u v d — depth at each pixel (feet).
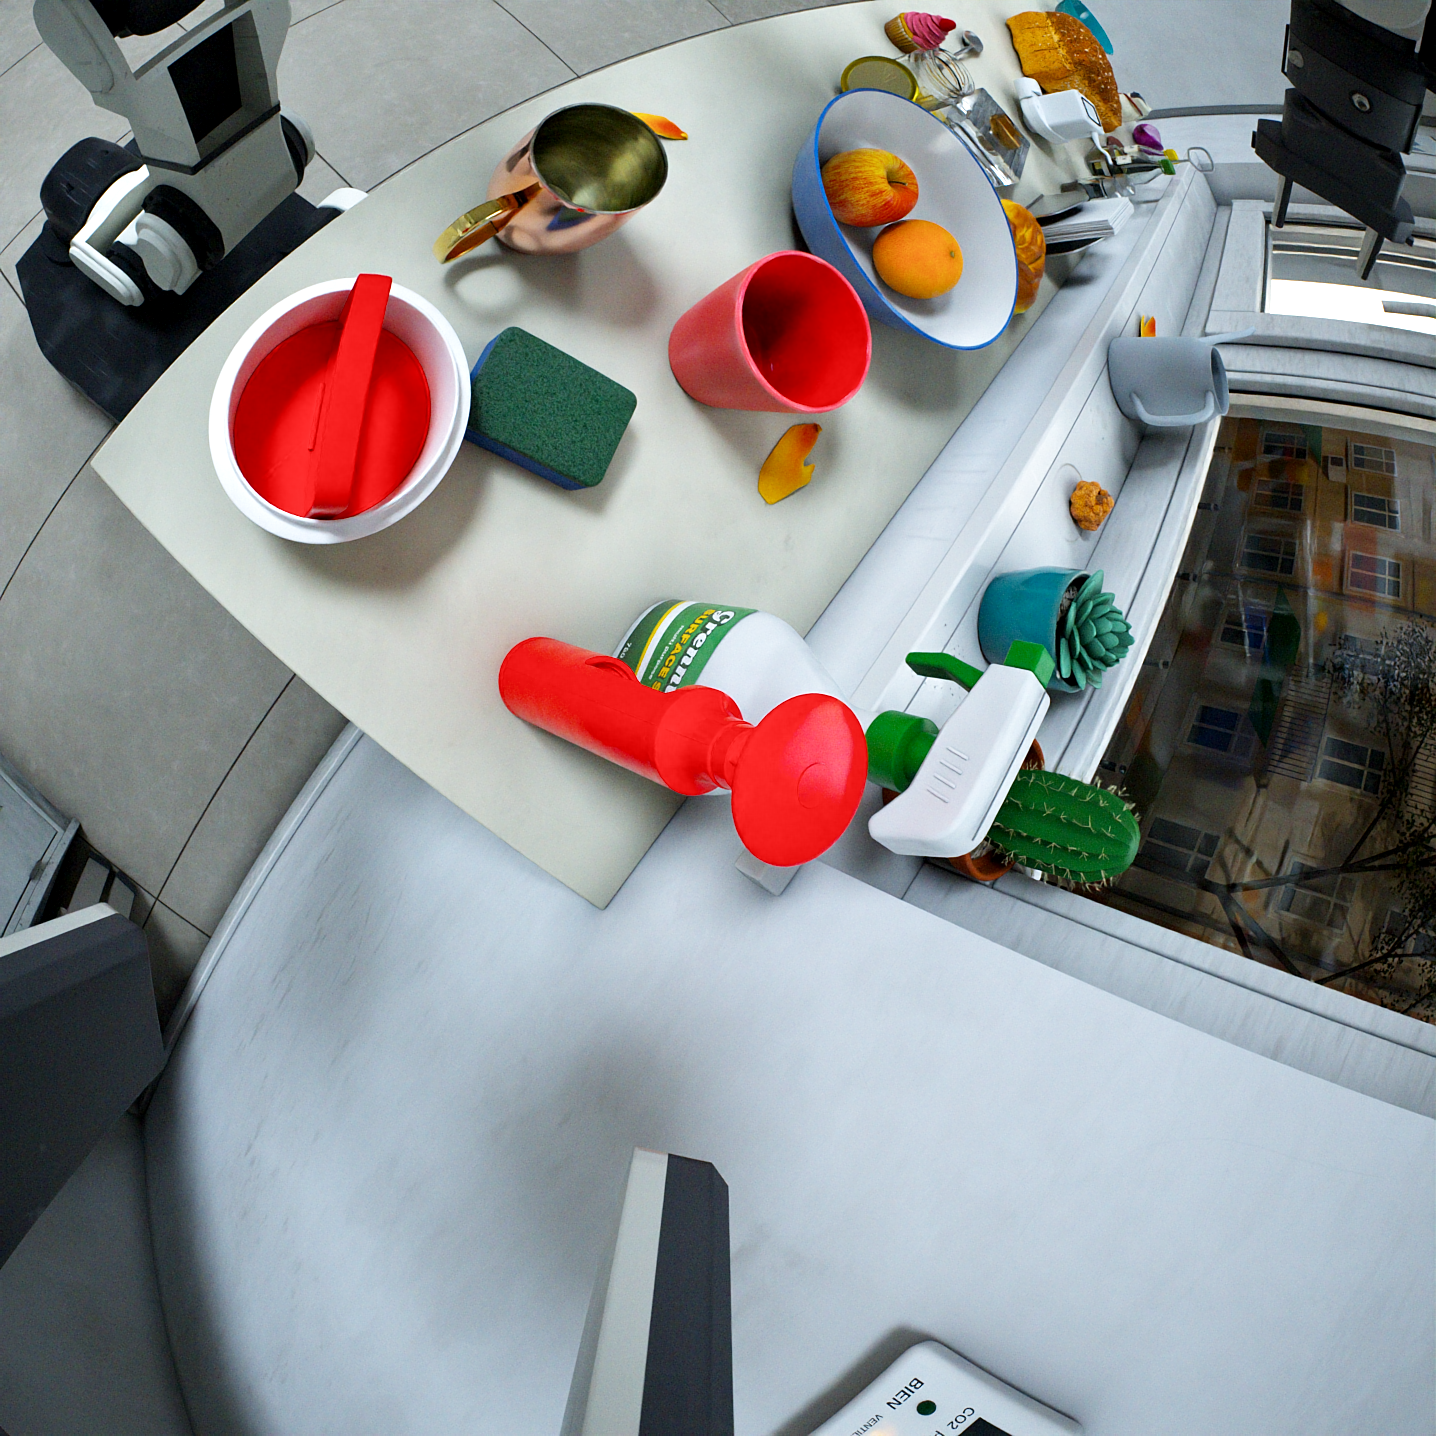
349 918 2.440
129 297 1.772
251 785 3.545
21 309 1.738
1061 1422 0.447
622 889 1.651
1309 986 0.900
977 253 1.717
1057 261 2.256
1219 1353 0.415
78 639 2.682
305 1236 1.468
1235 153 2.413
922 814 0.899
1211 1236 0.556
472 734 1.370
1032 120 1.929
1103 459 1.843
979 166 1.518
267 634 1.087
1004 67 1.899
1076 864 1.155
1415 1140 0.413
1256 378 1.814
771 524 1.690
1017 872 1.475
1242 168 2.318
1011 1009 0.970
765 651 1.215
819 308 1.367
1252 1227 0.523
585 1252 1.067
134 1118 2.837
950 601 1.496
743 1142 1.076
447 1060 1.625
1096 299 2.087
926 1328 0.697
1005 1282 0.690
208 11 1.427
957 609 1.516
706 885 1.507
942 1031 1.016
